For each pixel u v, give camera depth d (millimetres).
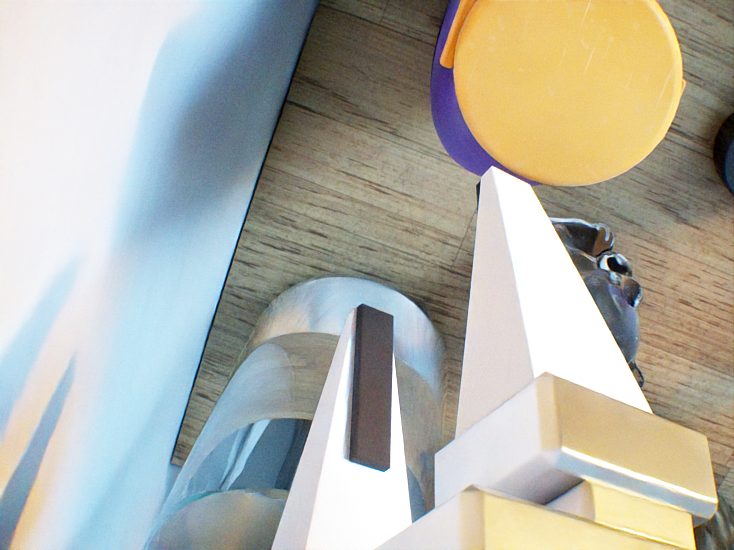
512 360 116
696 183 382
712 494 106
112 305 216
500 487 102
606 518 95
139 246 223
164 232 247
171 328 318
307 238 408
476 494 87
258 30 270
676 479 104
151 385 317
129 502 361
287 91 391
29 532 206
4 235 130
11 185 126
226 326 426
